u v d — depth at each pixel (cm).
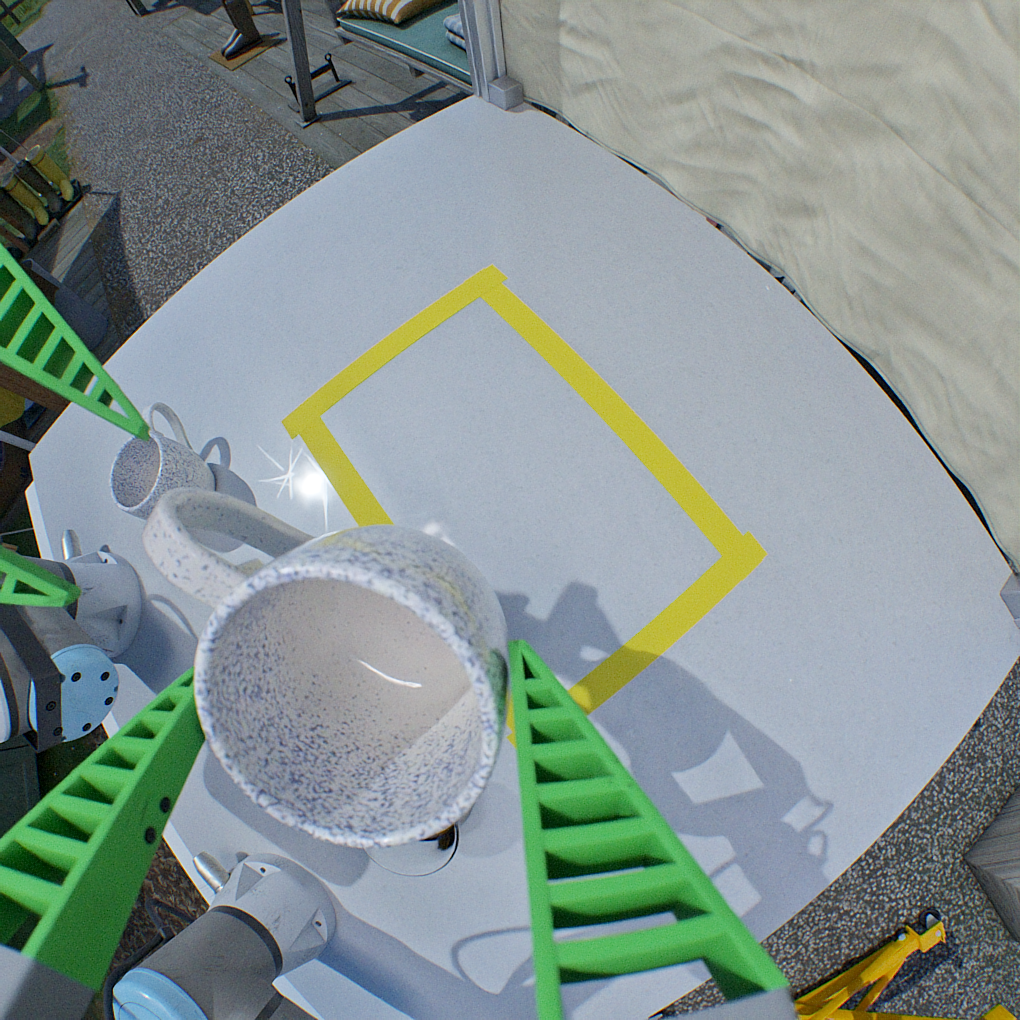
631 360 45.2
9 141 247.6
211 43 219.8
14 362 8.9
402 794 13.1
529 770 8.6
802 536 40.4
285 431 47.1
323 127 171.7
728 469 42.3
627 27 33.6
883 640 37.6
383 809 12.3
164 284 160.7
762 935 32.8
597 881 6.2
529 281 48.0
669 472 42.7
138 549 46.3
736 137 36.1
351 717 17.1
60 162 211.5
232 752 10.8
